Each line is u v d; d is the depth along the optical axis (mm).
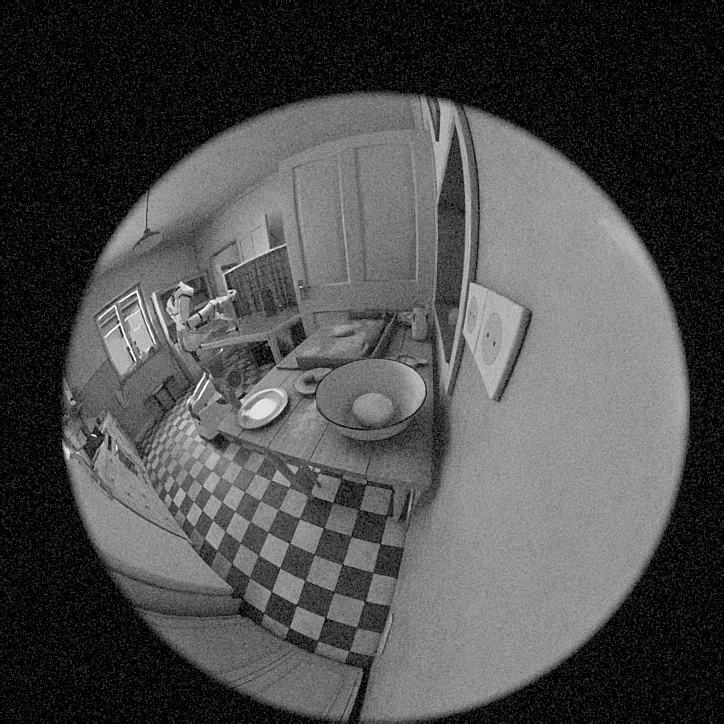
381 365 498
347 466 377
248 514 918
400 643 170
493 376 137
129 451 764
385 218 680
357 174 474
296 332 2654
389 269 906
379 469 368
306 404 531
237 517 890
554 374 67
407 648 128
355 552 795
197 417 1303
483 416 174
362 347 698
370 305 1095
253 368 2391
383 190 546
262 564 693
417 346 775
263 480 1115
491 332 140
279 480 1121
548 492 59
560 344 60
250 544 772
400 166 404
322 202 627
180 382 2225
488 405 163
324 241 827
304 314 1229
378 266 905
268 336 1219
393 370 491
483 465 153
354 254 870
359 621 503
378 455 393
